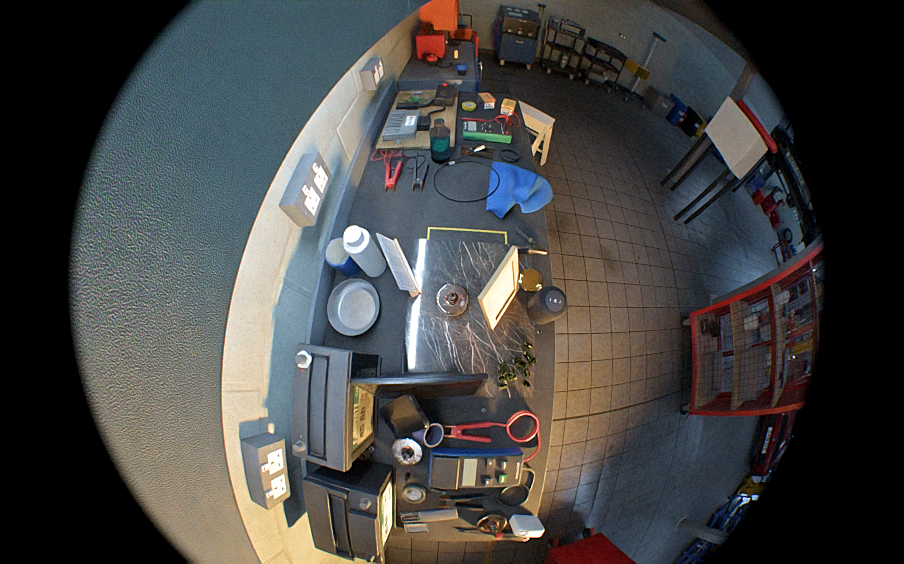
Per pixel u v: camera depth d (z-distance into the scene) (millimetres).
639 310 1501
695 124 2226
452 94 848
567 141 2069
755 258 1696
